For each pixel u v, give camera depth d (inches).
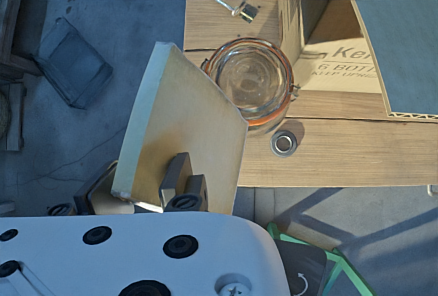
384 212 48.90
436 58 4.00
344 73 12.63
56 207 3.74
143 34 53.12
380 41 4.19
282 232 46.09
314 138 17.10
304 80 14.55
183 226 2.04
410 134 16.49
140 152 4.31
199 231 1.97
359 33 7.65
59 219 2.25
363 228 49.29
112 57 53.71
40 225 2.15
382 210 48.95
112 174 4.76
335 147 16.98
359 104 16.83
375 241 49.03
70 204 3.74
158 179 4.77
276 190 50.83
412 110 3.60
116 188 4.18
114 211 4.62
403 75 3.87
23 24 56.17
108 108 53.73
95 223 2.16
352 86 15.24
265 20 17.36
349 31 7.60
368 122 16.78
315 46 9.22
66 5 54.95
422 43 4.16
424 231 48.00
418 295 47.87
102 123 53.85
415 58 4.01
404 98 3.69
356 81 13.98
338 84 15.00
